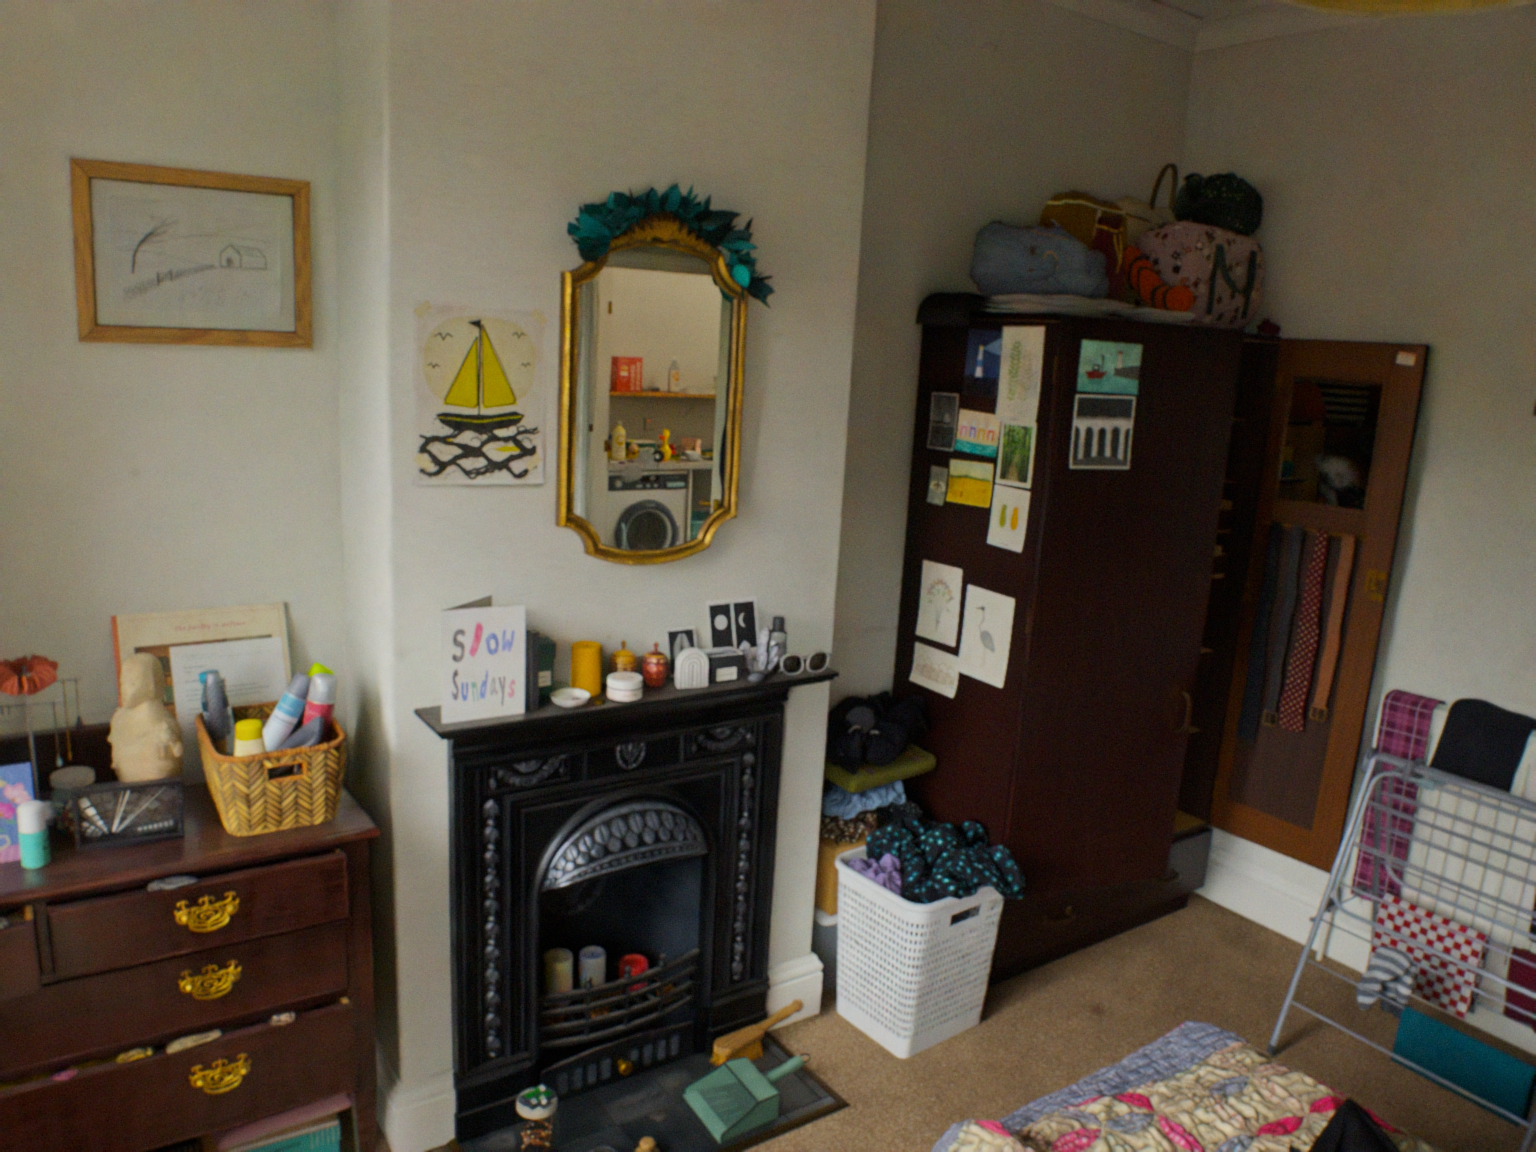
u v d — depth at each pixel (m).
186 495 2.133
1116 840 3.051
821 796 2.984
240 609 2.228
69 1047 1.794
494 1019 2.358
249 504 2.202
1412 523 3.051
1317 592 3.135
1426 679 3.050
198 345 2.074
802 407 2.512
